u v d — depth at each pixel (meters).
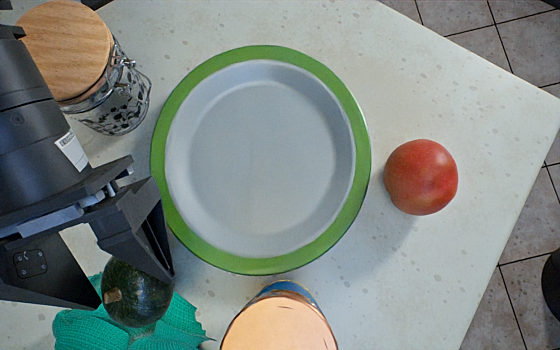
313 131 0.428
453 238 0.410
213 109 0.435
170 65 0.456
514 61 1.446
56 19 0.336
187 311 0.396
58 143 0.226
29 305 0.402
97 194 0.220
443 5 1.499
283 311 0.232
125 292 0.294
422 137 0.434
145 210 0.251
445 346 0.388
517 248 1.304
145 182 0.267
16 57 0.213
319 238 0.390
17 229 0.216
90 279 0.392
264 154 0.424
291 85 0.437
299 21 0.466
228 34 0.464
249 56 0.433
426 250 0.408
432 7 1.498
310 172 0.419
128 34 0.466
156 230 0.292
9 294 0.243
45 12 0.337
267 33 0.464
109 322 0.385
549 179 1.352
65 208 0.214
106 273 0.304
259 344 0.228
